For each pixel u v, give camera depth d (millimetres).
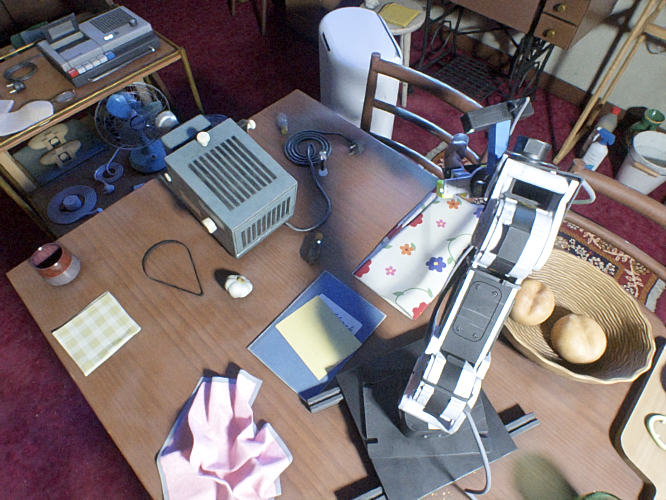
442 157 2007
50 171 1813
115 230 864
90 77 1230
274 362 705
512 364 701
